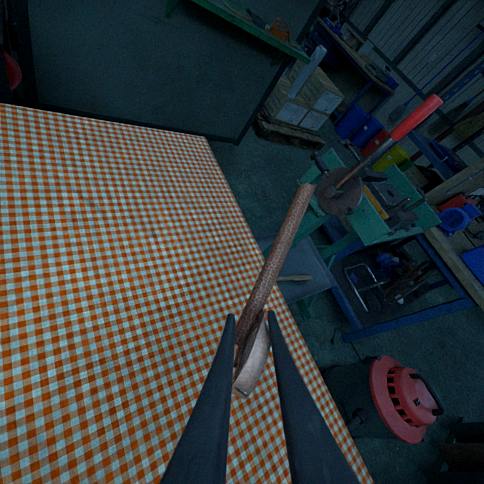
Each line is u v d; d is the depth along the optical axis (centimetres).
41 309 39.3
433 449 160.6
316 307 175.8
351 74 466.7
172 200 64.7
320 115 301.7
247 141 250.5
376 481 129.9
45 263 42.9
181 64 153.6
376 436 111.9
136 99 161.6
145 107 168.7
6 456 30.0
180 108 179.7
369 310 175.9
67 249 45.9
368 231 73.9
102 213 53.1
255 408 47.7
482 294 110.5
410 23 397.1
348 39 437.8
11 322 36.7
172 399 41.7
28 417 32.6
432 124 371.5
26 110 57.0
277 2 144.5
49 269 42.7
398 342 201.6
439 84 367.2
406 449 150.1
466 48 348.2
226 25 144.6
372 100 442.2
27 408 33.0
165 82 159.4
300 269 139.0
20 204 45.8
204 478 5.5
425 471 139.3
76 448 33.3
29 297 39.3
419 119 51.2
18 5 106.5
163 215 60.8
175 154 74.7
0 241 41.3
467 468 145.3
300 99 284.2
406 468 143.1
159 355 44.3
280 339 10.2
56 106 146.7
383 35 427.4
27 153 51.7
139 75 149.8
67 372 36.9
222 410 7.3
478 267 116.7
